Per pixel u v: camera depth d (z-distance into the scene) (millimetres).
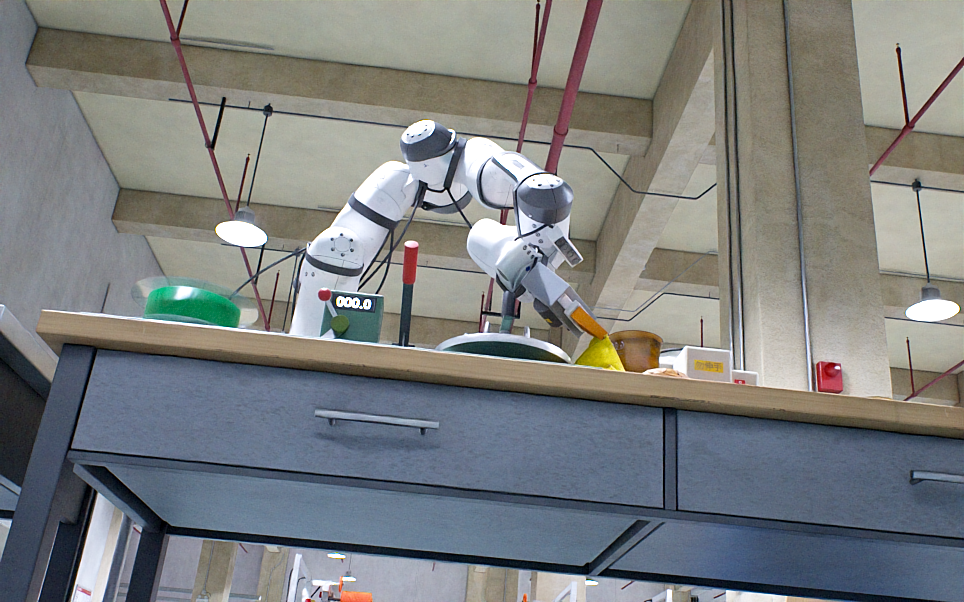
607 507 1323
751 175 5728
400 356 1354
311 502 1519
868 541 1351
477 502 1329
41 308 10548
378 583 32483
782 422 1396
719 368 1790
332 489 1426
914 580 1699
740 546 1558
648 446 1364
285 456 1315
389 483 1312
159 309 1466
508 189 1879
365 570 32625
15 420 1505
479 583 32059
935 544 1340
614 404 1386
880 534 1339
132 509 1646
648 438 1369
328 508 1550
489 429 1355
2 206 9386
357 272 1862
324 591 11826
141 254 13744
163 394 1337
